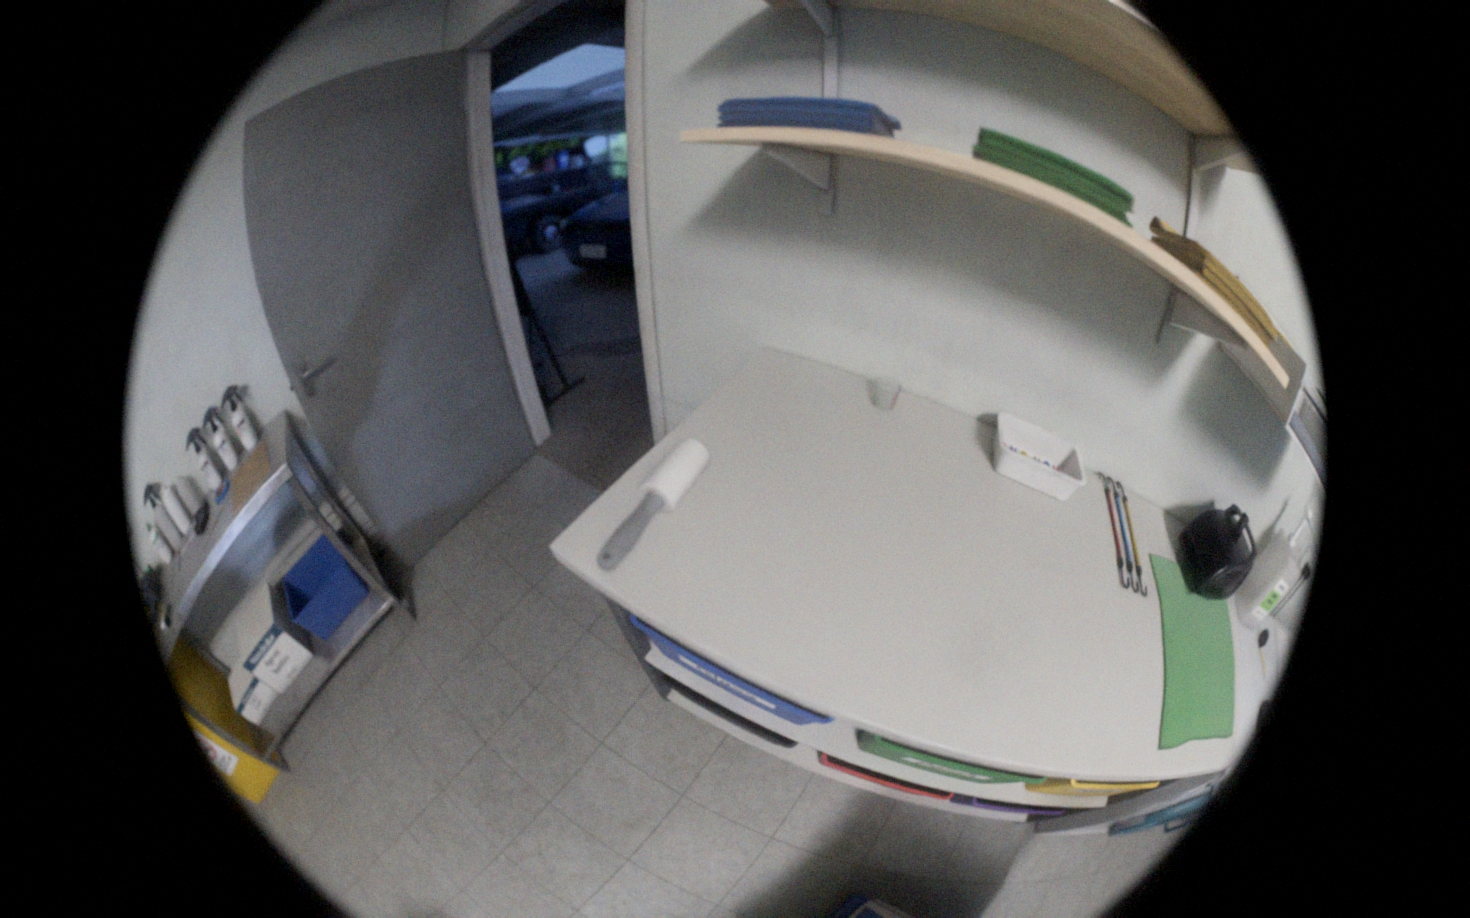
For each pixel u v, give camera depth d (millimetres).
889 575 455
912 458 614
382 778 618
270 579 764
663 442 642
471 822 628
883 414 703
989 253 512
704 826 762
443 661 1079
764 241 733
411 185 839
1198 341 287
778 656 384
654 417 1224
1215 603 252
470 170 1051
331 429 895
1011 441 629
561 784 825
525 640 1208
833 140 317
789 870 630
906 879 531
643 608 427
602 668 1162
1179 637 257
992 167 247
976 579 437
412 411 1228
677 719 1042
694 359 1021
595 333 3024
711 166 676
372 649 1025
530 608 1310
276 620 606
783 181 632
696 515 532
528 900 443
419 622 1180
